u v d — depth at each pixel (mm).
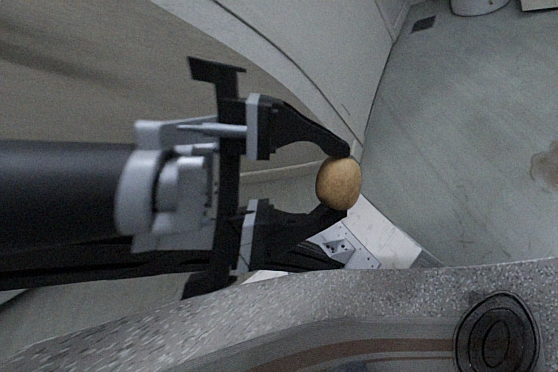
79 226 157
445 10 2287
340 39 1366
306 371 244
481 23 2101
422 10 2350
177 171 163
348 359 245
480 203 1340
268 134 178
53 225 154
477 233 1266
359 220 805
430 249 1234
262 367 251
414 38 2100
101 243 406
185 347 272
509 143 1500
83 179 154
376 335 255
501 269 294
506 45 1920
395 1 2111
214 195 200
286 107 187
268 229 197
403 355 245
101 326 293
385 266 728
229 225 191
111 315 1187
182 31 832
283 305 278
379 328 259
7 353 1171
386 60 1970
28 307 1245
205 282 200
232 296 290
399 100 1736
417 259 748
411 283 288
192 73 167
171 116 1081
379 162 1499
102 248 403
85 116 1078
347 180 229
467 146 1509
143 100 1023
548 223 1271
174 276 1237
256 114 172
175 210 174
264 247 197
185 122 171
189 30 828
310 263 614
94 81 969
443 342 251
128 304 1200
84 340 289
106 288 1246
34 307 1242
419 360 242
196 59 166
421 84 1791
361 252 740
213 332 274
